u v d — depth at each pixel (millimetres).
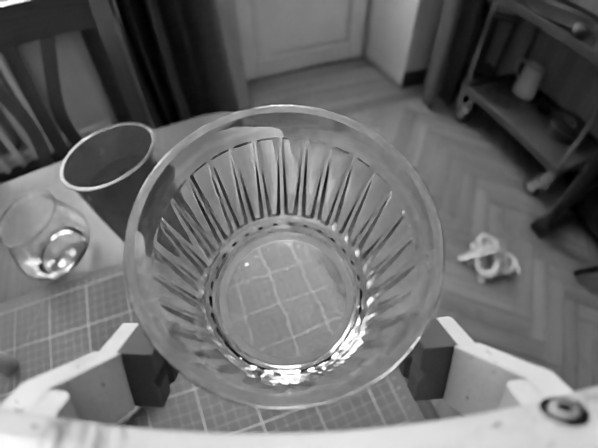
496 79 1572
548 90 1522
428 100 1684
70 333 314
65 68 1204
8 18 416
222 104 1306
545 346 992
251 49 1741
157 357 79
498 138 1602
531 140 1302
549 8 1125
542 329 1027
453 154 1528
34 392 56
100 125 1397
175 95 1127
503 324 1049
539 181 1289
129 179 265
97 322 323
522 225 1285
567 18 1075
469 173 1457
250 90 1845
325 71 1954
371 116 1693
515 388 59
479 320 1062
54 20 450
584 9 1122
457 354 78
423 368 80
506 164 1492
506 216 1313
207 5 973
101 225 399
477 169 1471
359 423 269
